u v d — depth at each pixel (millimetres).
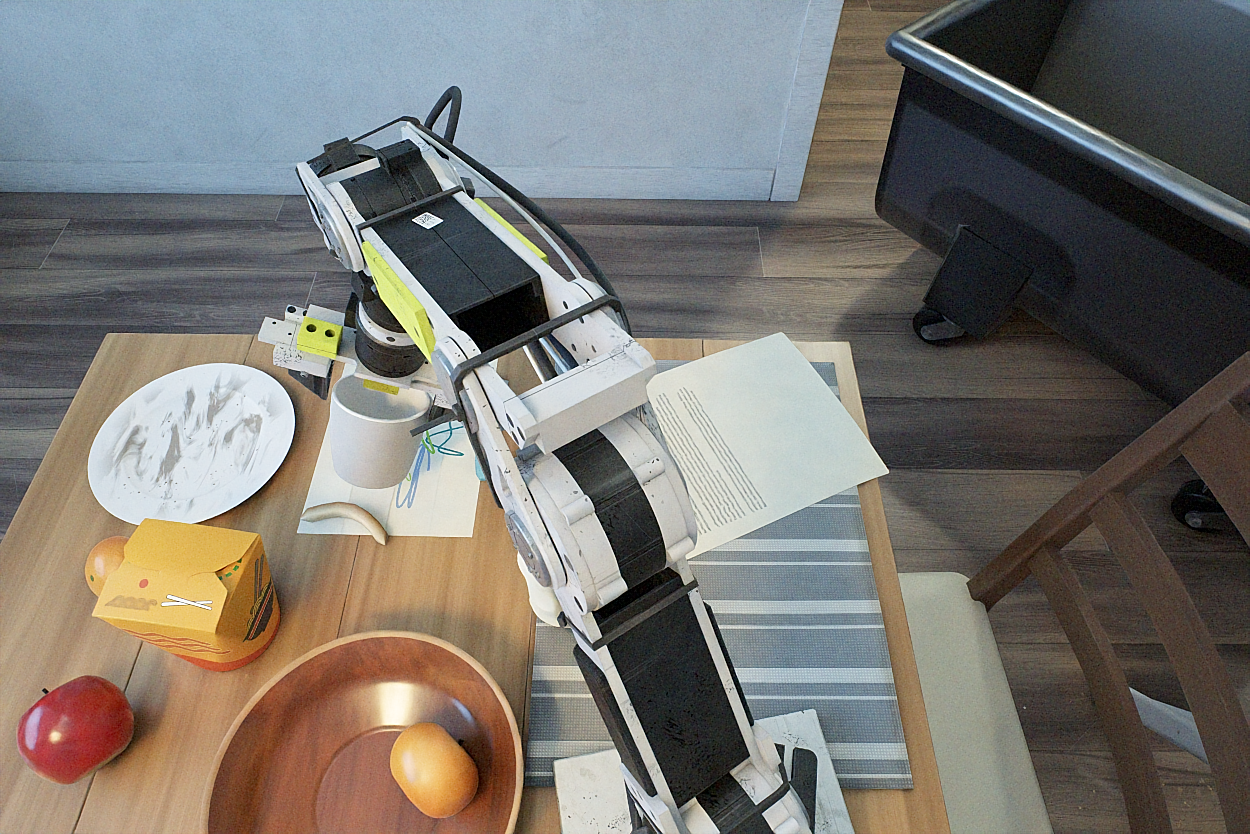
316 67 1907
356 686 656
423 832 609
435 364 365
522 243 414
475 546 759
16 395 1788
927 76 1479
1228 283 1310
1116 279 1462
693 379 875
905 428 1764
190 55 1883
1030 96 1368
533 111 2000
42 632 705
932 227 1729
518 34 1839
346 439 698
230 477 794
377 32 1836
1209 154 1813
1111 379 1852
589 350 381
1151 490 1678
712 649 432
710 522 775
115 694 626
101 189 2184
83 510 777
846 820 610
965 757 913
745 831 436
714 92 1955
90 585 695
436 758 571
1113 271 1458
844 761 648
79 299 1962
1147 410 1801
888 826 623
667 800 435
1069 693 1429
